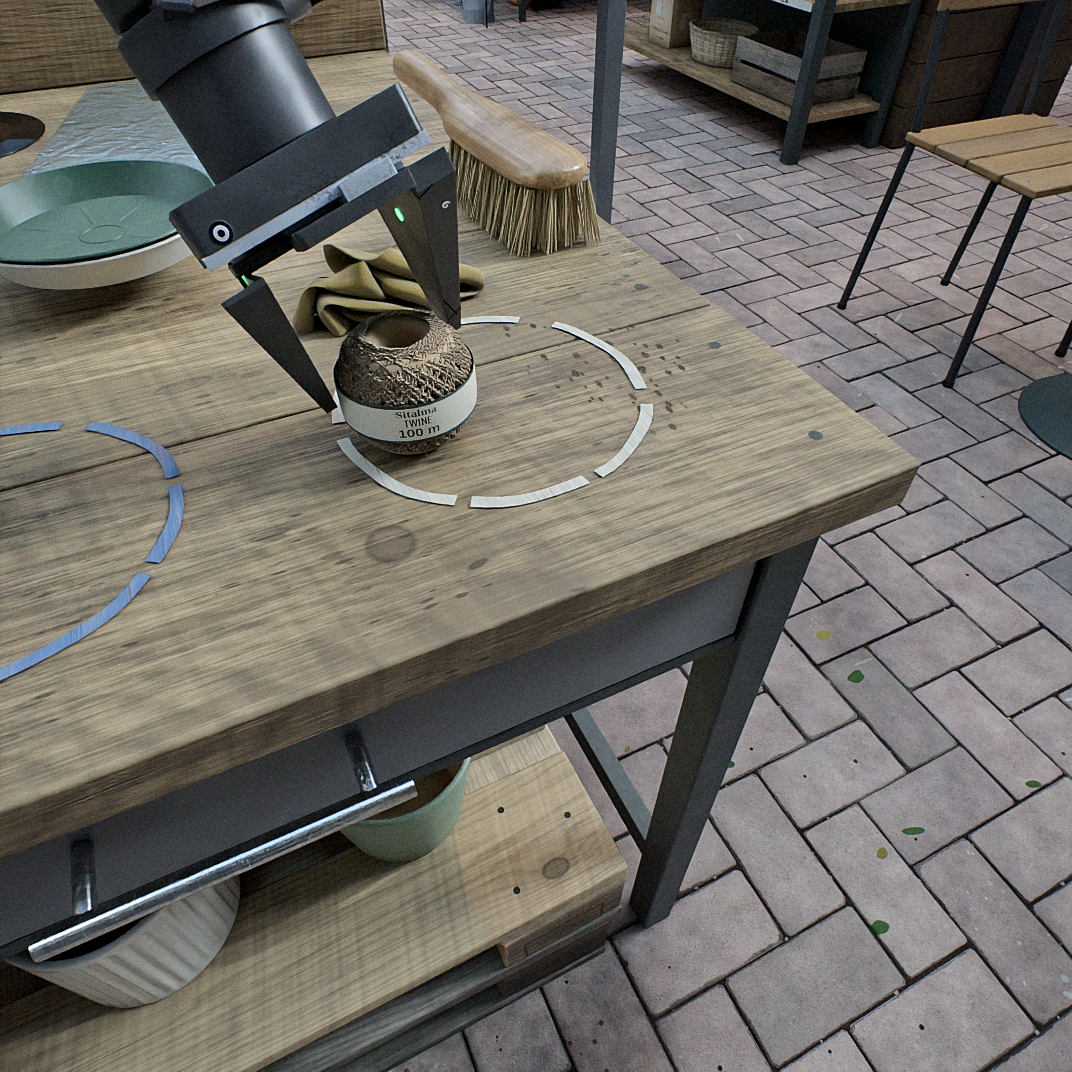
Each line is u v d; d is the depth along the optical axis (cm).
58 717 28.1
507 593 32.3
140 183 54.7
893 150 293.0
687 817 71.5
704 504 36.1
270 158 27.0
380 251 55.2
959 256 209.0
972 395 178.4
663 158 287.9
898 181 179.6
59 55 81.9
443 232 32.2
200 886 32.6
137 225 51.1
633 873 101.4
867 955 94.3
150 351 45.8
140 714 28.2
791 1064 86.4
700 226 244.9
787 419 40.8
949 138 168.8
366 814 34.9
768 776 111.1
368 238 56.8
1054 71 303.8
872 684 122.2
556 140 53.7
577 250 55.3
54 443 39.5
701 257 229.3
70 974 56.4
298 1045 64.5
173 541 34.5
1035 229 242.7
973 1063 86.4
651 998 91.0
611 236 56.9
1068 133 170.9
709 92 346.2
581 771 111.7
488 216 55.9
